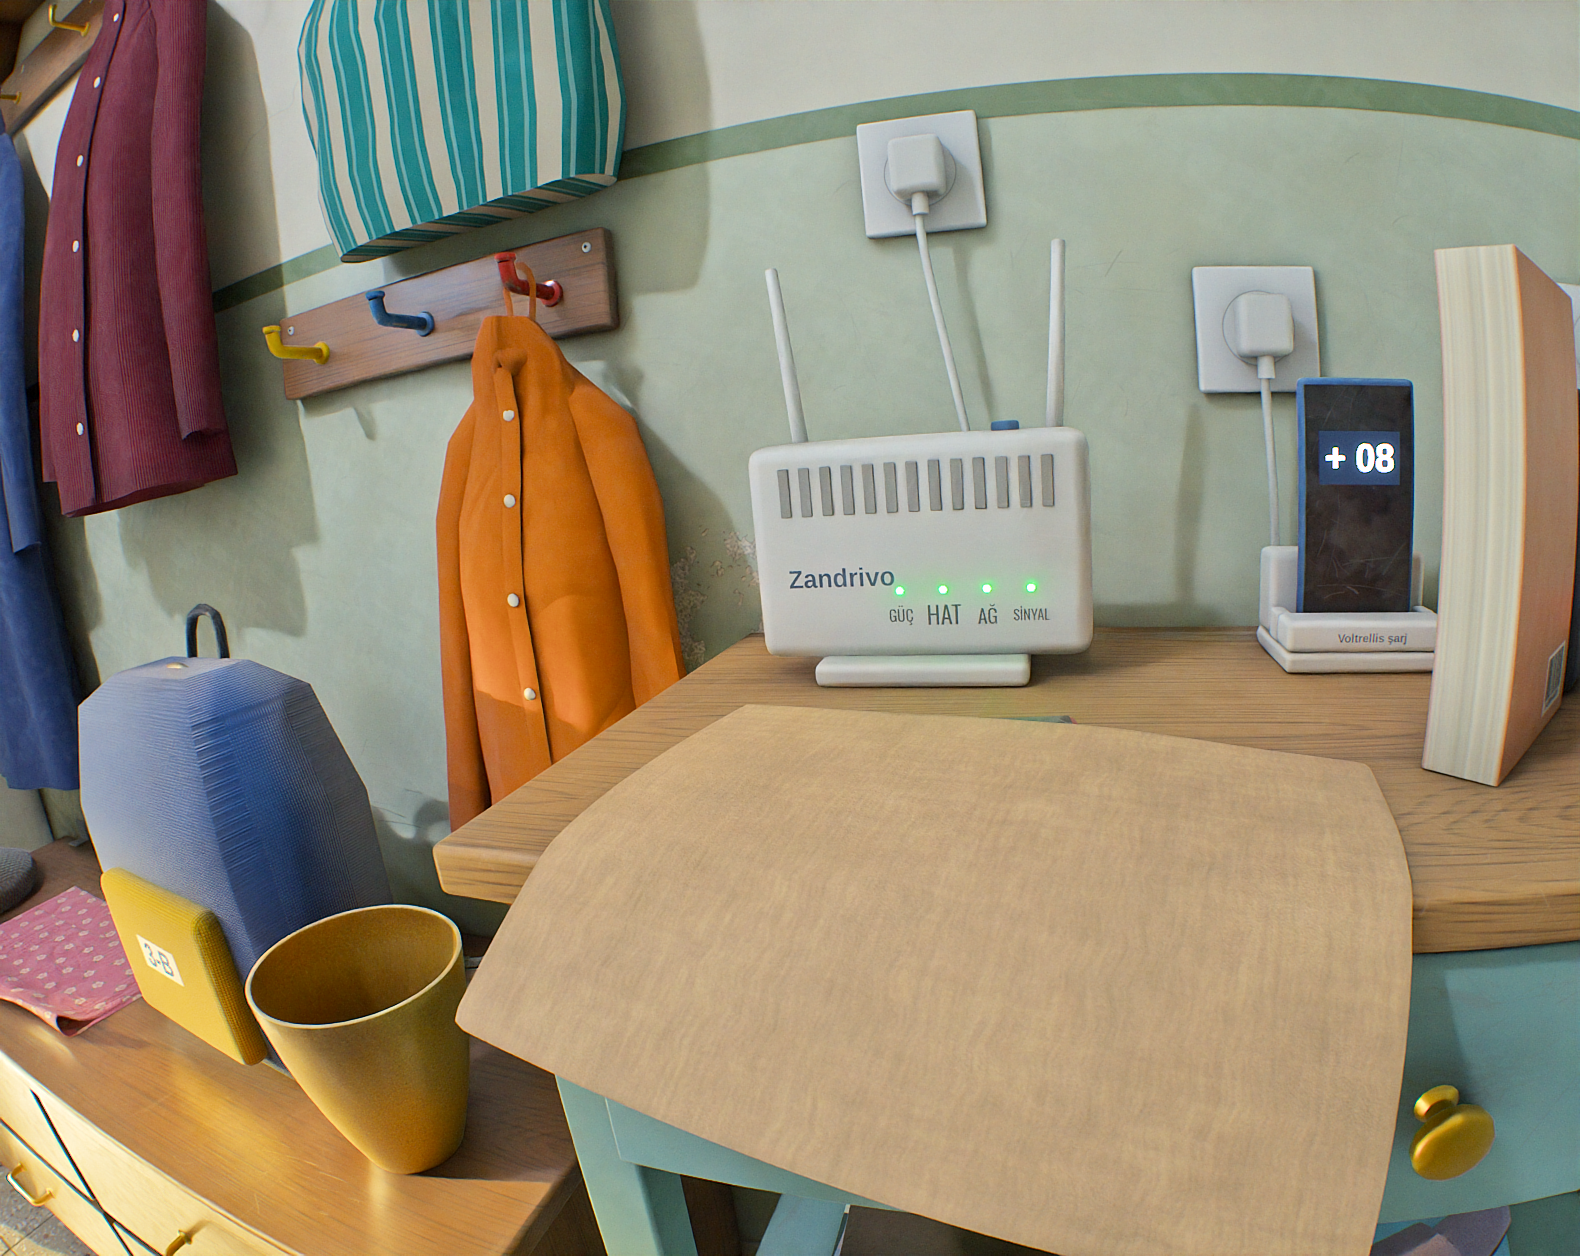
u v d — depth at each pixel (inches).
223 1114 21.36
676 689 20.06
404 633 30.20
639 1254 14.95
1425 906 8.23
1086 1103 7.86
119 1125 20.01
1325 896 8.49
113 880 23.18
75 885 36.55
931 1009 8.86
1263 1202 6.81
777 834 11.17
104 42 24.02
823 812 11.49
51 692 34.63
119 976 28.37
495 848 12.05
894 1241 22.71
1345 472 16.54
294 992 20.44
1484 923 8.03
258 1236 16.99
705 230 23.42
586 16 19.74
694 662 26.89
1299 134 18.07
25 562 33.50
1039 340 21.63
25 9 29.07
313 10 20.99
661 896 10.63
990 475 17.35
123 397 25.39
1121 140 19.58
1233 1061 7.68
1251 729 14.06
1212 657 18.83
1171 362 20.75
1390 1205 9.43
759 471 18.70
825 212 22.35
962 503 17.64
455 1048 19.66
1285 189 18.62
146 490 31.33
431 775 31.49
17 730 34.73
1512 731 10.38
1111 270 20.60
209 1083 22.73
